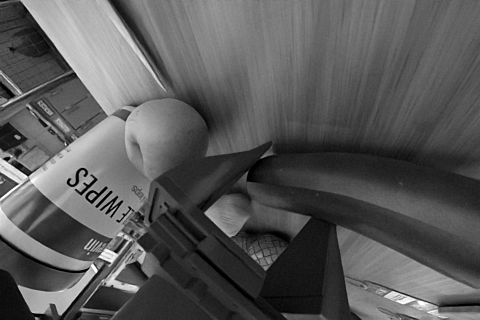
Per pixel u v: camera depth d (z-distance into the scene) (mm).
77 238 133
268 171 110
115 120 174
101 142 157
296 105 98
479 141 60
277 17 70
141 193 185
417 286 168
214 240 63
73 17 133
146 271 98
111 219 159
